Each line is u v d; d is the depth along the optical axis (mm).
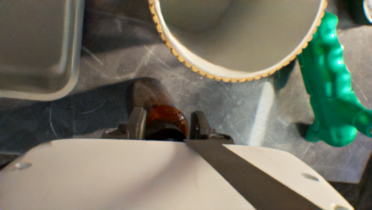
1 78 238
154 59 278
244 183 68
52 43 253
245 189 64
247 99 314
